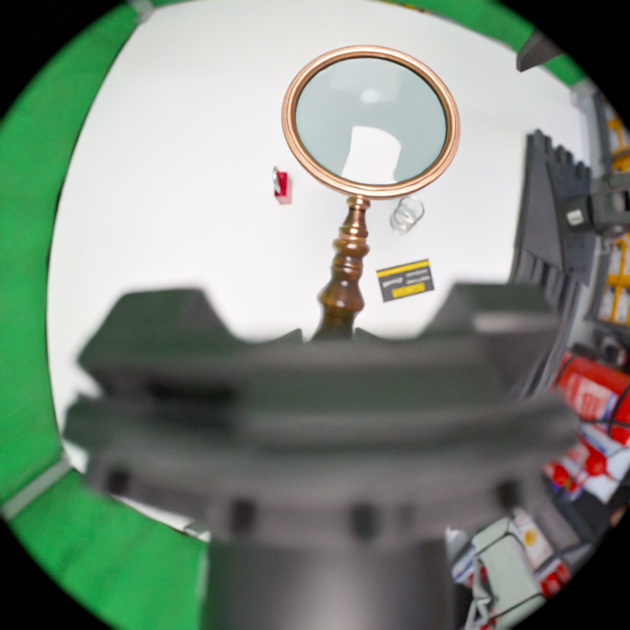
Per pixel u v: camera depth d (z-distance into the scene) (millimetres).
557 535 769
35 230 365
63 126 322
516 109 305
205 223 392
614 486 627
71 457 537
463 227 361
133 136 371
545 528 851
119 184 389
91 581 264
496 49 276
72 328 451
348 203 120
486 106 314
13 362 364
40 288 422
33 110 225
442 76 312
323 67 99
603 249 980
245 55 330
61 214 409
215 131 363
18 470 338
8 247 306
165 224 397
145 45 325
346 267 124
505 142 324
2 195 251
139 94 353
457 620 969
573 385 840
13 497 293
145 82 347
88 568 290
